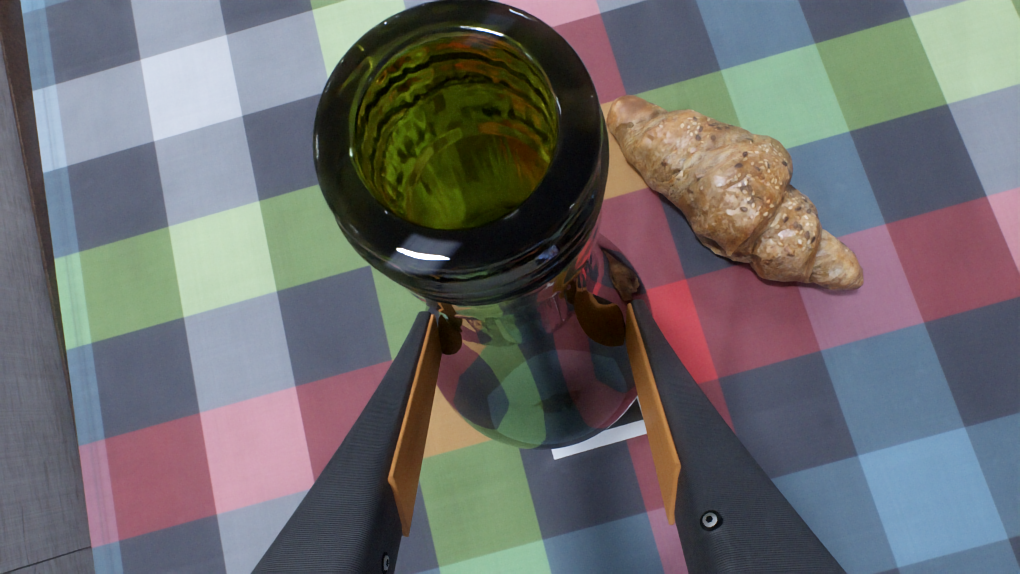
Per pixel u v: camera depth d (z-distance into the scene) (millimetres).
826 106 347
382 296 347
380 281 349
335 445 335
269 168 365
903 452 314
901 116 344
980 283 326
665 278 338
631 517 318
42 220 1088
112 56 385
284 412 340
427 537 324
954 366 320
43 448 939
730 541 91
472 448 330
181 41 383
